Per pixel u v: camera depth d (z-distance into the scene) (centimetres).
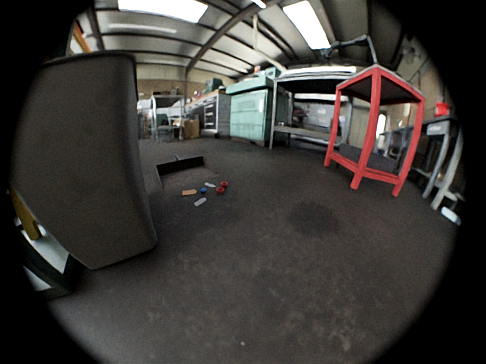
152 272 18.0
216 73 754.3
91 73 5.5
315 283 17.1
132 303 11.0
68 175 7.8
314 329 9.2
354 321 7.7
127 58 7.9
